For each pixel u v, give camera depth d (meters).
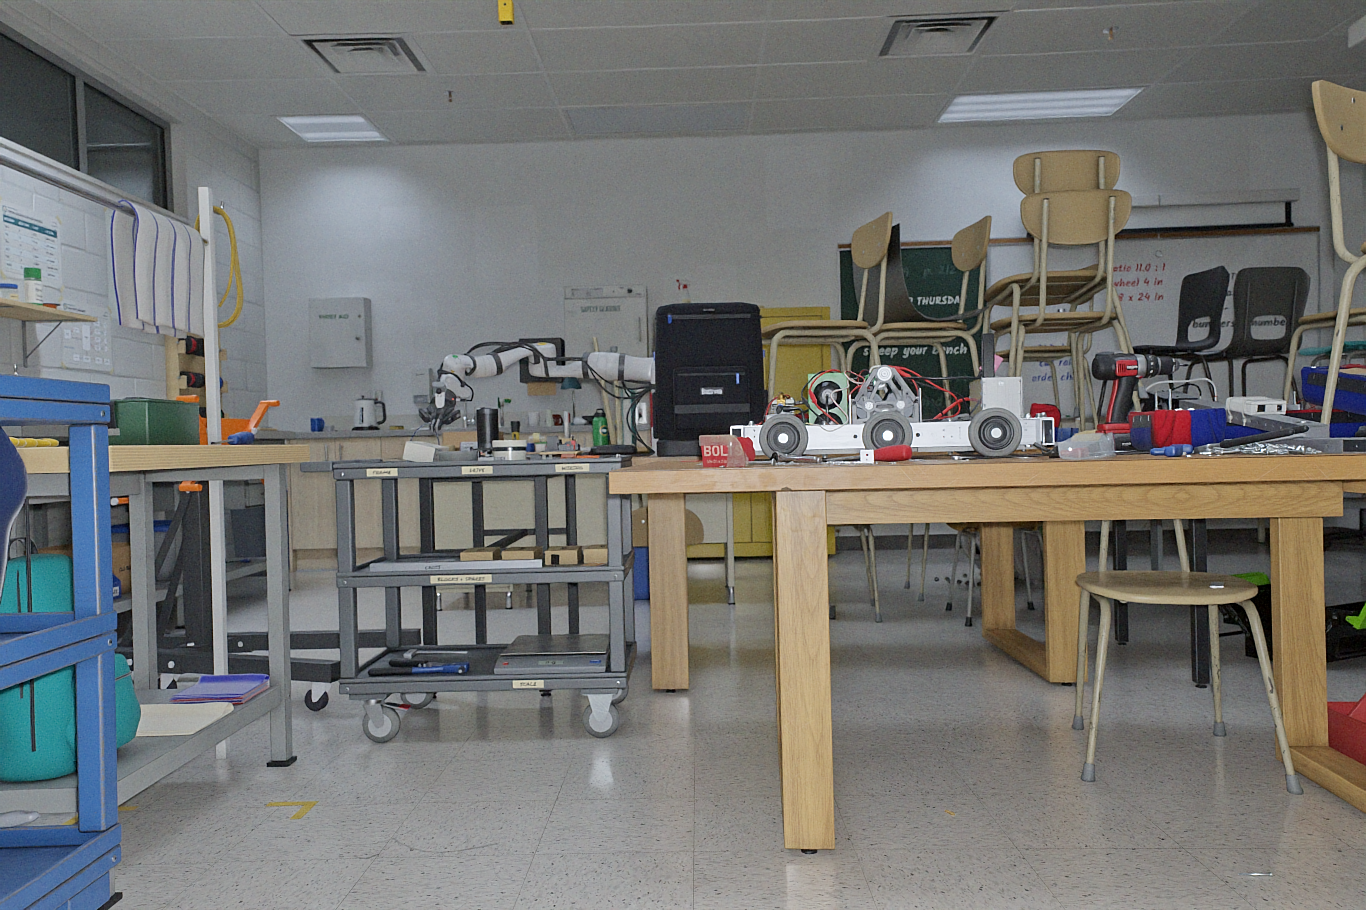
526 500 5.049
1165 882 1.856
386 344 7.436
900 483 1.820
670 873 1.928
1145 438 2.182
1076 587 3.272
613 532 2.767
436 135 7.194
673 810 2.254
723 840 2.079
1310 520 2.434
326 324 7.290
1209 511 2.196
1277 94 6.854
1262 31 5.768
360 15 5.210
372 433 6.821
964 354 7.327
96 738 1.571
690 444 3.208
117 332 5.586
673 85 6.300
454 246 7.414
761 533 6.930
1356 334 7.048
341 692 2.789
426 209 7.414
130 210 2.344
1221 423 2.114
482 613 4.067
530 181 7.394
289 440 6.883
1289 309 4.780
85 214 5.335
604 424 5.077
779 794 2.339
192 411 2.655
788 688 1.987
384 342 7.436
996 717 2.938
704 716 3.013
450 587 5.064
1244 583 2.468
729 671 3.592
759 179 7.356
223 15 5.193
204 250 2.635
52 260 5.050
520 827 2.178
